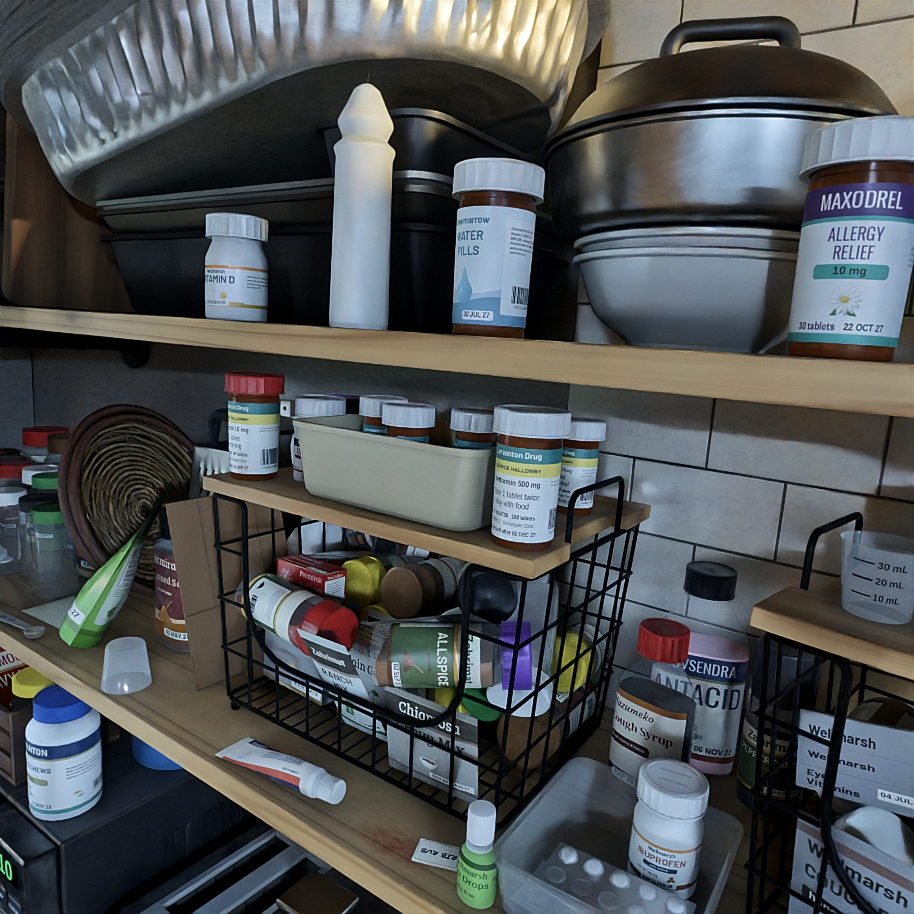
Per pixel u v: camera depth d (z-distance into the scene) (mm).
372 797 508
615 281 418
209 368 959
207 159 554
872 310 263
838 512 533
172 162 556
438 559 630
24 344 918
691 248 376
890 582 344
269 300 549
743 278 381
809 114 337
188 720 590
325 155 561
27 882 664
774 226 376
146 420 887
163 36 454
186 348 983
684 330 410
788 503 553
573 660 523
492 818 409
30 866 663
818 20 506
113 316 542
